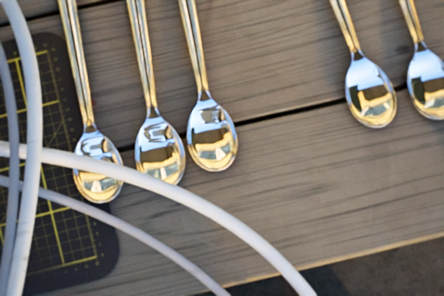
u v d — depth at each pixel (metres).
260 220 0.993
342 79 1.020
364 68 1.013
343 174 1.001
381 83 1.016
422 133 1.009
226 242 0.989
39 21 1.033
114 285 0.981
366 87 1.017
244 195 0.997
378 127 1.010
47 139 1.005
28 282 0.978
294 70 1.022
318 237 0.989
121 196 0.997
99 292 0.979
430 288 1.715
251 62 1.024
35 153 0.433
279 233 0.990
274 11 1.034
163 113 1.014
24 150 0.462
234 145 1.001
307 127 1.010
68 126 1.008
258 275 0.983
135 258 0.986
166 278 0.982
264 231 0.991
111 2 1.050
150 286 0.980
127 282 0.981
